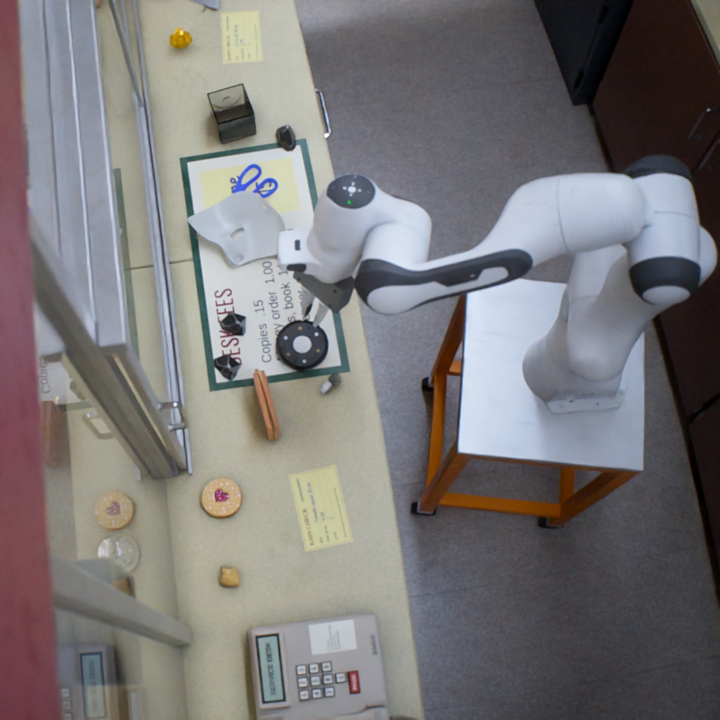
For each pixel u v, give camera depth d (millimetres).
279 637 1556
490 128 2876
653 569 2342
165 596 1674
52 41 1265
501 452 1821
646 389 2508
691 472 2402
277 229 1843
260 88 1987
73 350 1104
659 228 1195
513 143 2844
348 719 1452
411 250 1359
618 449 1770
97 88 1224
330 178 1884
